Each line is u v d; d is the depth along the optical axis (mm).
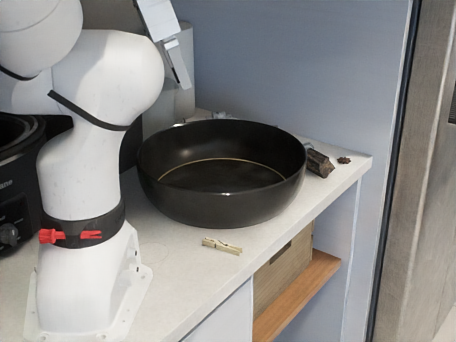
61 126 1135
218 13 1408
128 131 1155
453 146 1401
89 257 791
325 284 1491
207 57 1479
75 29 617
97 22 1348
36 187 959
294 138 1166
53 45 600
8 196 909
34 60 610
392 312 1481
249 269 943
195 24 1463
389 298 1470
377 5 1165
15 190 917
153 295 866
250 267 944
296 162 1162
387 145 1265
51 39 590
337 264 1413
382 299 1485
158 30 978
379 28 1180
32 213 961
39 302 774
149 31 975
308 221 1091
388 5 1152
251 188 1149
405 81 1234
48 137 1064
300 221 1061
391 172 1333
